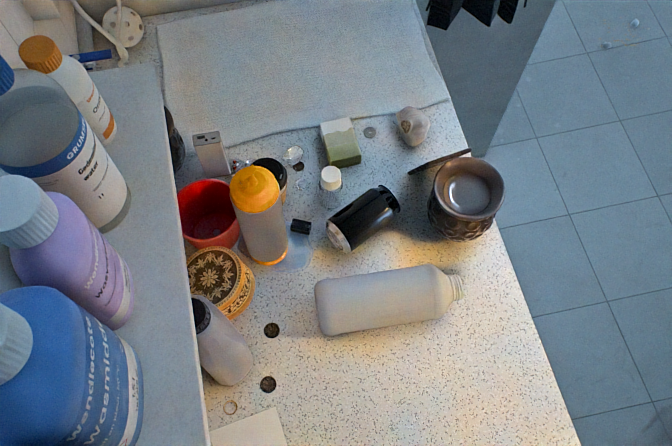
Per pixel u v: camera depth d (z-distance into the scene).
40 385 0.430
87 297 0.566
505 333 0.973
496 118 1.908
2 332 0.386
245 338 0.966
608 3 2.398
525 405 0.929
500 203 0.934
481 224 0.967
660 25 2.355
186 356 0.650
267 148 1.107
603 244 1.994
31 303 0.451
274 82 1.162
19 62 0.824
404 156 1.103
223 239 0.952
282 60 1.182
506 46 1.588
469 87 1.718
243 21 1.219
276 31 1.211
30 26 0.901
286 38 1.204
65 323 0.463
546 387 0.940
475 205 0.962
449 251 1.028
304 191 1.073
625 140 2.152
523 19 1.507
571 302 1.914
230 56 1.185
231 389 0.935
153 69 0.801
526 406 0.928
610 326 1.885
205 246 0.959
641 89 2.238
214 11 1.234
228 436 0.907
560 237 2.002
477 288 1.002
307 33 1.209
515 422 0.919
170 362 0.648
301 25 1.217
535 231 2.011
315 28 1.214
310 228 1.035
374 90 1.156
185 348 0.654
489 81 1.714
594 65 2.281
